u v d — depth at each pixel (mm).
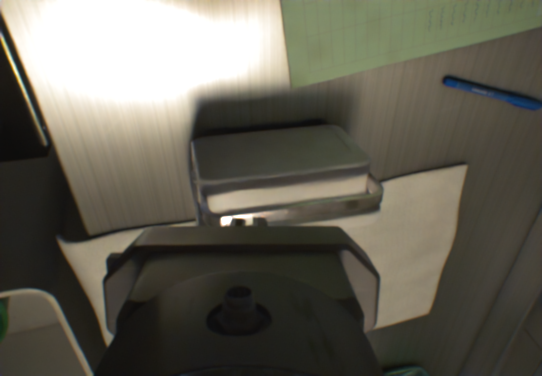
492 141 542
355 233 581
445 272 694
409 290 693
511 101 497
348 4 389
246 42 392
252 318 102
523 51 471
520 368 782
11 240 634
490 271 722
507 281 741
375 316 197
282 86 427
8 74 1221
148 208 479
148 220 489
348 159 388
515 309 734
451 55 452
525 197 625
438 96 480
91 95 389
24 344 1017
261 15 381
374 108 469
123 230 487
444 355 869
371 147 502
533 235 669
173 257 178
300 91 435
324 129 447
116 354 109
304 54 407
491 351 816
